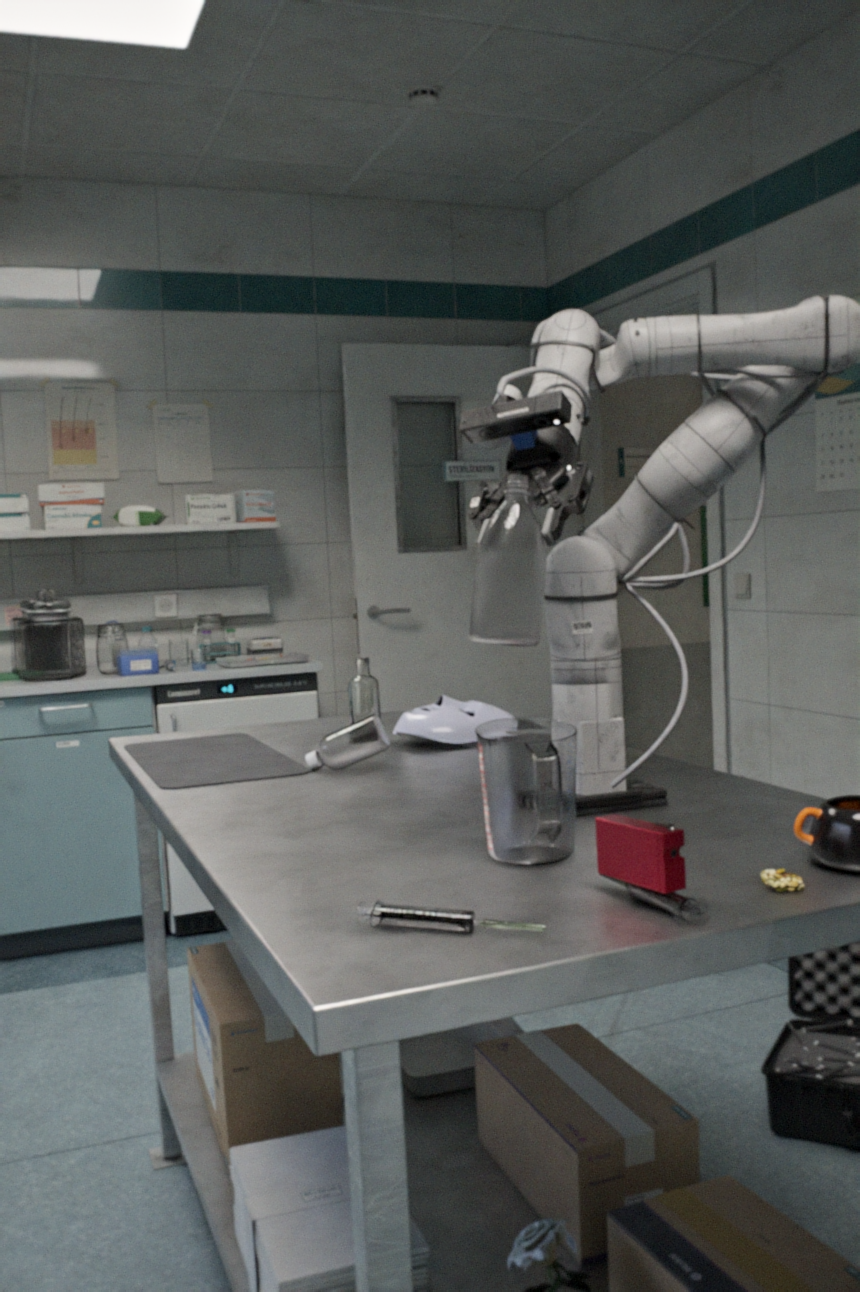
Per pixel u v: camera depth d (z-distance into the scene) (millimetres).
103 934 3813
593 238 4474
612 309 4358
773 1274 1347
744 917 1034
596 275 4475
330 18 3007
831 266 3245
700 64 3402
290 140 3888
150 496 4310
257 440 4447
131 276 4240
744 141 3560
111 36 2991
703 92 3620
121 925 3833
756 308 3576
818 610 3413
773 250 3476
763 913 1043
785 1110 2338
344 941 1024
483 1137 1958
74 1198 2243
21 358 4115
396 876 1229
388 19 3030
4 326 4087
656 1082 2639
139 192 4233
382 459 4454
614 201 4308
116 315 4228
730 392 1431
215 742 2210
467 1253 1654
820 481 3354
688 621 5208
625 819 1113
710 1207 1500
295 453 4504
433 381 4510
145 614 4279
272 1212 1537
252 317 4413
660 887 1049
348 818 1519
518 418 1239
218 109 3583
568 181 4468
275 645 4184
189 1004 3257
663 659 5168
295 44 3152
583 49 3270
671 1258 1393
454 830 1424
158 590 4340
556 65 3374
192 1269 1995
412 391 4482
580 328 1373
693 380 5152
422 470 4701
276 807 1609
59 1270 2002
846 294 3198
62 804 3676
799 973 2599
